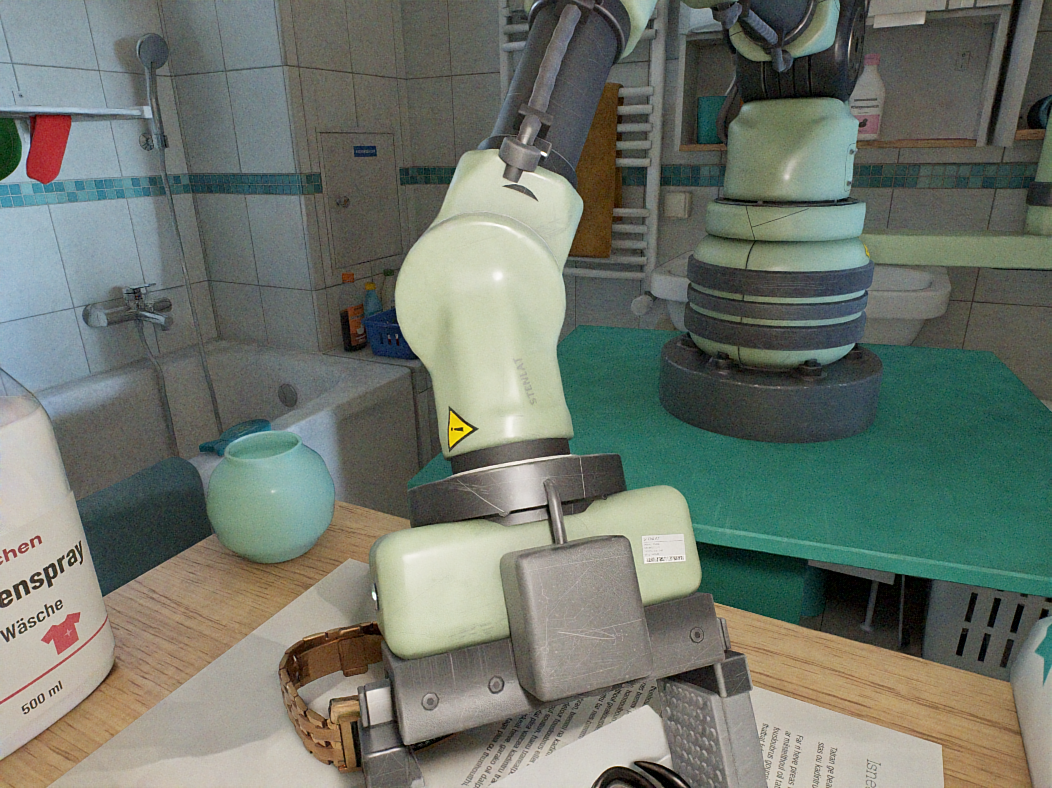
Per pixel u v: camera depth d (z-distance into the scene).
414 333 0.218
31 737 0.277
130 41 1.765
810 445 0.514
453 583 0.185
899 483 0.455
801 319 0.504
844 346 0.527
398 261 2.185
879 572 1.569
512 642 0.184
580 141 0.239
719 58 1.671
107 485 1.789
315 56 1.764
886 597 1.788
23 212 1.605
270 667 0.315
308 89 1.760
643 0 0.244
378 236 2.079
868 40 1.524
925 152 1.550
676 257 1.723
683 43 1.588
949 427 0.541
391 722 0.201
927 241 0.527
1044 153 0.498
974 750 0.266
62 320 1.717
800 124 0.489
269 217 1.871
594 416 0.578
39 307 1.665
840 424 0.518
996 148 1.489
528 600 0.168
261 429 1.368
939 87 1.492
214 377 1.967
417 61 2.057
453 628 0.182
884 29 1.482
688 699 0.218
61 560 0.280
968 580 0.368
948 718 0.280
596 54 0.238
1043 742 0.231
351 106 1.904
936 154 1.542
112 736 0.280
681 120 1.643
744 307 0.514
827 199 0.499
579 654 0.169
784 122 0.496
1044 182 0.499
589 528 0.198
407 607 0.180
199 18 1.764
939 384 0.635
